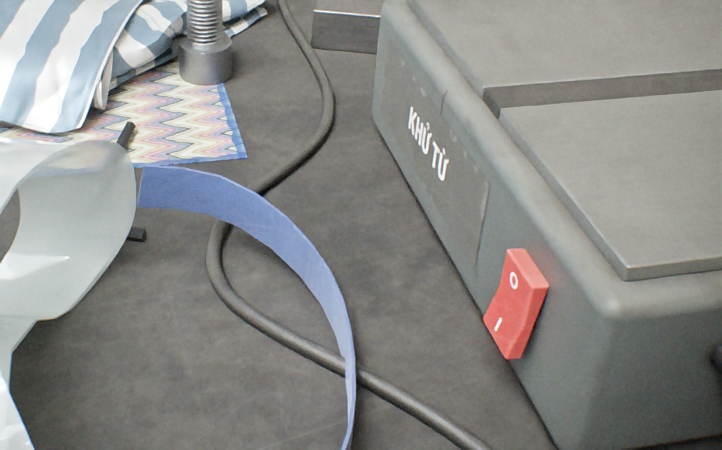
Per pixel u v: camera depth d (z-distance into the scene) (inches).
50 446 12.11
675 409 11.61
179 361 13.44
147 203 14.81
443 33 15.65
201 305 14.45
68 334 13.83
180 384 13.08
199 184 14.75
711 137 13.09
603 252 11.11
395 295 14.80
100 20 19.77
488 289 13.58
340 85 20.55
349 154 18.21
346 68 21.24
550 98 13.92
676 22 16.34
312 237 15.97
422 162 15.85
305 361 13.53
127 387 13.00
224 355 13.57
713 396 11.64
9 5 19.66
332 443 12.30
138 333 13.89
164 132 18.60
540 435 12.53
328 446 12.26
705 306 10.69
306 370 13.38
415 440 12.39
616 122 13.35
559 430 11.75
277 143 18.46
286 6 23.44
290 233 14.48
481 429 12.58
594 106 13.72
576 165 12.37
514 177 12.61
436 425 12.41
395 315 14.41
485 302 13.73
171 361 13.44
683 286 10.73
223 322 14.15
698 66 14.93
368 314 14.41
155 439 12.26
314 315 14.35
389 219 16.48
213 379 13.18
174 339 13.81
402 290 14.90
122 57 19.47
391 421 12.65
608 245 11.00
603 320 10.57
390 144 17.54
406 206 16.83
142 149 18.05
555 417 11.83
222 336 13.90
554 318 11.64
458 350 13.82
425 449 12.27
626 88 14.27
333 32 21.72
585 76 14.51
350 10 21.56
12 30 19.07
